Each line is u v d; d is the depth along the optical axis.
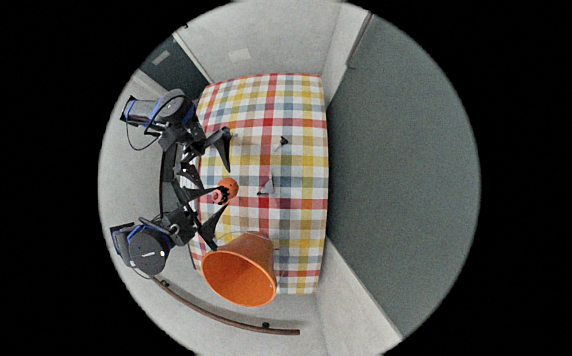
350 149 0.466
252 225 0.550
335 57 0.486
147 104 0.113
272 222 0.550
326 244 0.649
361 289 0.238
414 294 0.077
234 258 0.477
